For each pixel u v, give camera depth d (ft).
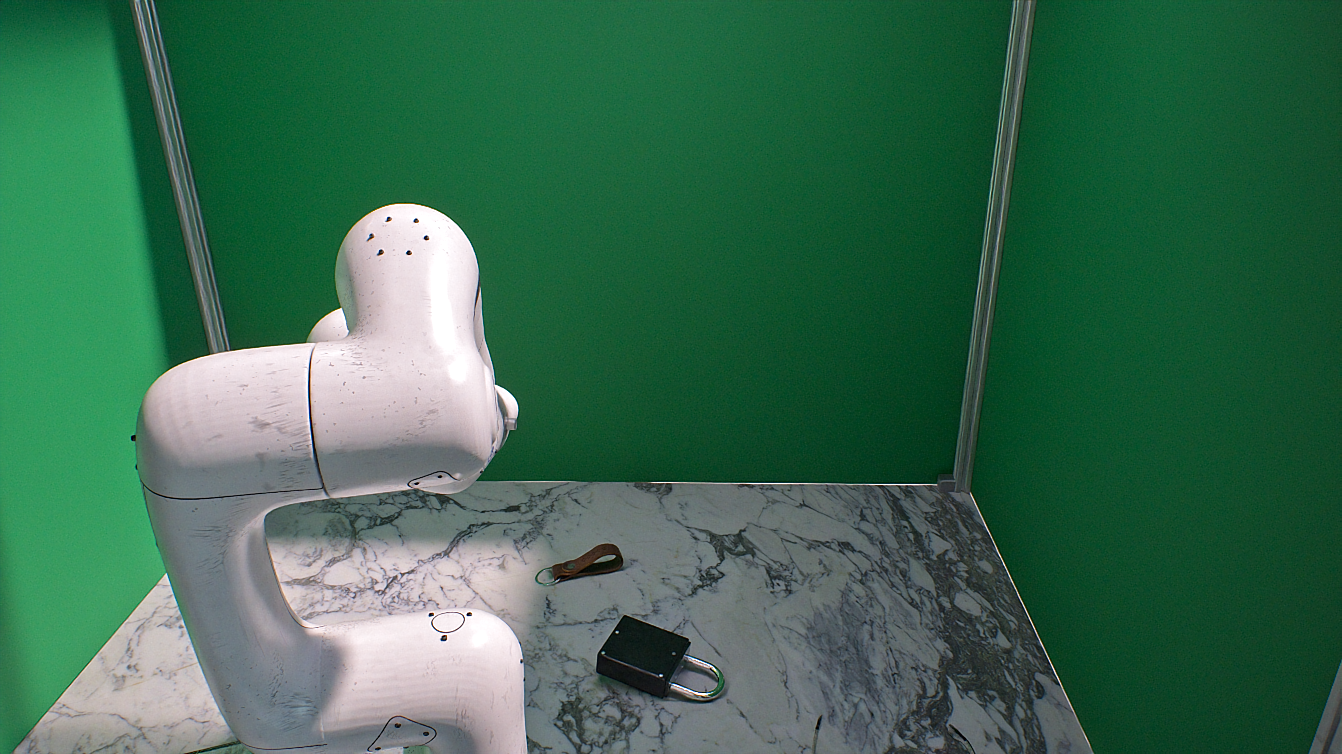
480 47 3.507
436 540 3.854
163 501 1.493
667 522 3.951
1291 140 1.864
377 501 4.130
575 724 2.939
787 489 4.175
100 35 3.267
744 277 3.833
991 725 2.912
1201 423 2.200
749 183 3.676
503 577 3.624
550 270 3.852
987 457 3.877
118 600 3.379
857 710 2.976
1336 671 1.725
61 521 3.079
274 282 3.918
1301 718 1.826
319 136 3.664
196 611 1.612
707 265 3.818
